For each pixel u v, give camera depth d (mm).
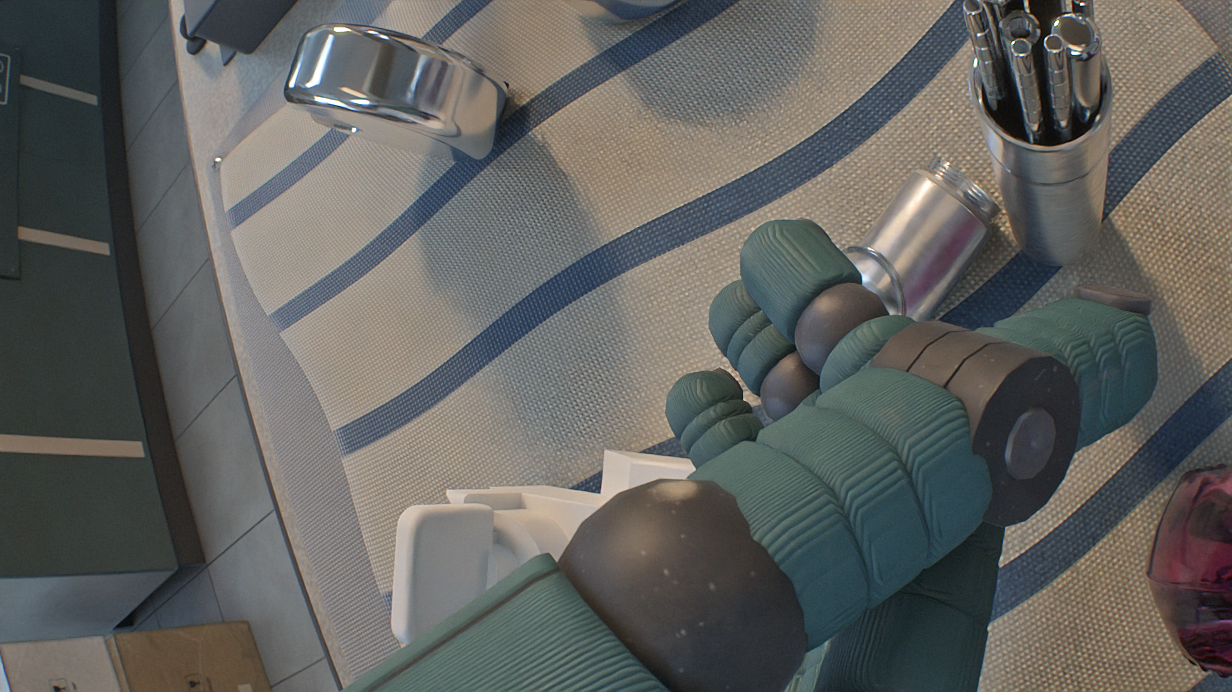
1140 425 171
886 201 207
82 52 2225
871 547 67
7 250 1689
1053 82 94
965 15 93
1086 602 174
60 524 1520
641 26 249
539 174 264
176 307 1979
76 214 1954
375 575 287
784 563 65
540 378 257
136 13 2383
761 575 64
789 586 65
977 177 195
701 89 237
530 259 263
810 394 129
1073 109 107
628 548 65
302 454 313
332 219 313
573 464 249
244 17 350
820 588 66
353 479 295
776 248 120
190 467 1891
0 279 1650
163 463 1881
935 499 69
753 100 228
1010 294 190
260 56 370
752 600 63
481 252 273
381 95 219
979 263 194
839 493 67
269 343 329
